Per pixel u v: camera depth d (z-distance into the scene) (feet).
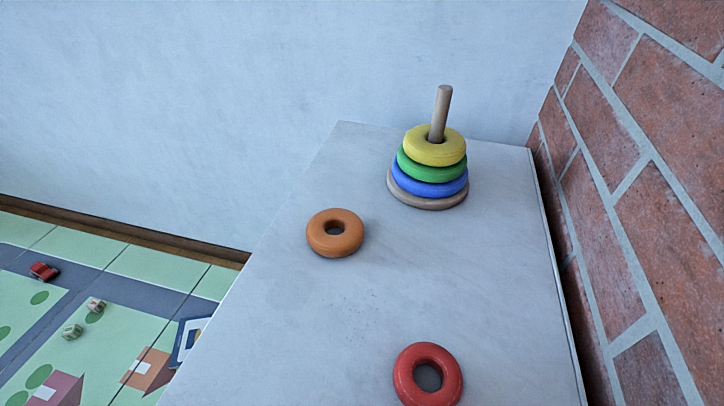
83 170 3.724
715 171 0.680
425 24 1.793
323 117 2.386
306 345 0.981
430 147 1.327
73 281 3.904
